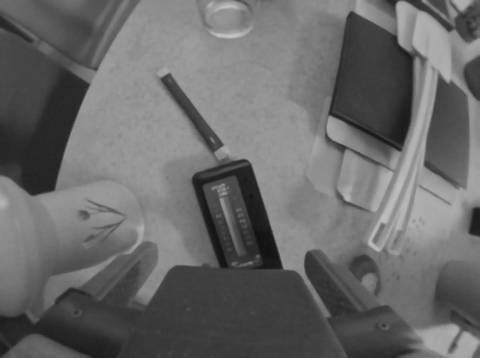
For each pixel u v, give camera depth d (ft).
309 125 0.578
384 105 0.512
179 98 0.559
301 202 0.562
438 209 0.559
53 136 1.045
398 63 0.526
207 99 0.581
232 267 0.484
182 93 0.561
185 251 0.551
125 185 0.563
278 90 0.585
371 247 0.434
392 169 0.547
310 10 0.612
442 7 0.552
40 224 0.205
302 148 0.573
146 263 0.376
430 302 0.534
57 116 1.028
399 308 0.535
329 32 0.605
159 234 0.554
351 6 0.618
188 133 0.574
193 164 0.568
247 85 0.585
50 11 0.992
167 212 0.558
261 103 0.581
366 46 0.524
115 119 0.577
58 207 0.279
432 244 0.552
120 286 0.266
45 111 0.933
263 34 0.600
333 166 0.569
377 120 0.507
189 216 0.558
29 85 0.769
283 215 0.559
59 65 0.901
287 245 0.554
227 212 0.495
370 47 0.525
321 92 0.586
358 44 0.523
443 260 0.547
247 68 0.589
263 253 0.486
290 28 0.603
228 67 0.589
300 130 0.576
